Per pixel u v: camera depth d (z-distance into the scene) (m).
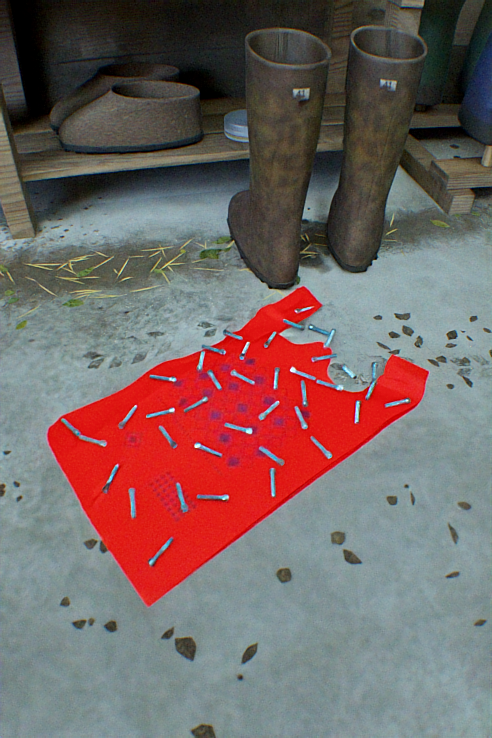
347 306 0.895
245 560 0.590
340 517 0.627
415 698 0.491
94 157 1.009
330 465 0.674
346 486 0.656
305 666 0.515
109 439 0.689
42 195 1.145
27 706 0.480
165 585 0.567
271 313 0.865
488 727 0.468
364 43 0.792
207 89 1.262
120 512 0.625
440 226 1.067
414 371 0.754
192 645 0.527
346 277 0.950
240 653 0.524
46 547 0.598
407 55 0.790
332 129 1.106
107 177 1.201
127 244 1.017
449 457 0.686
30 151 1.035
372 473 0.669
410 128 1.410
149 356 0.809
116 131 0.983
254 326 0.851
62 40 1.108
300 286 0.932
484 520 0.625
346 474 0.668
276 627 0.541
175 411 0.714
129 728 0.472
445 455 0.689
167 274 0.953
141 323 0.861
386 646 0.528
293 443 0.683
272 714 0.484
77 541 0.604
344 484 0.658
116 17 1.101
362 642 0.531
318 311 0.885
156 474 0.657
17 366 0.792
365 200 0.869
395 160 0.826
